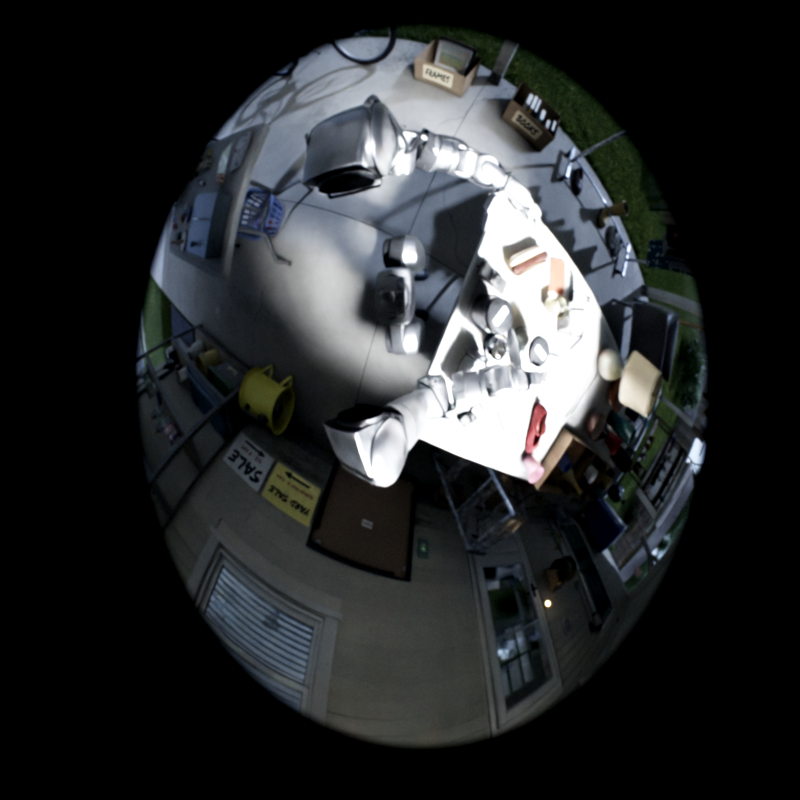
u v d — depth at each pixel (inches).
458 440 25.33
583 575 52.73
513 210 14.79
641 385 11.47
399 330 20.44
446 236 39.68
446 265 42.43
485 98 20.97
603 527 73.45
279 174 27.06
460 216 37.64
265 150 21.00
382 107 2.77
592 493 37.27
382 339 48.94
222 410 32.03
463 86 17.65
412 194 35.36
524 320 19.45
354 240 39.04
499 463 27.52
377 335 48.49
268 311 43.26
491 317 15.05
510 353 15.57
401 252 17.50
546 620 34.14
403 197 35.59
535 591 45.59
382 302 15.09
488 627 32.63
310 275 41.19
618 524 65.25
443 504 66.65
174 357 22.30
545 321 19.42
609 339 19.90
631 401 13.53
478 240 39.89
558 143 23.65
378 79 17.56
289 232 35.55
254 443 42.17
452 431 24.73
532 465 24.76
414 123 26.50
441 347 20.60
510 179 9.18
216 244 11.07
